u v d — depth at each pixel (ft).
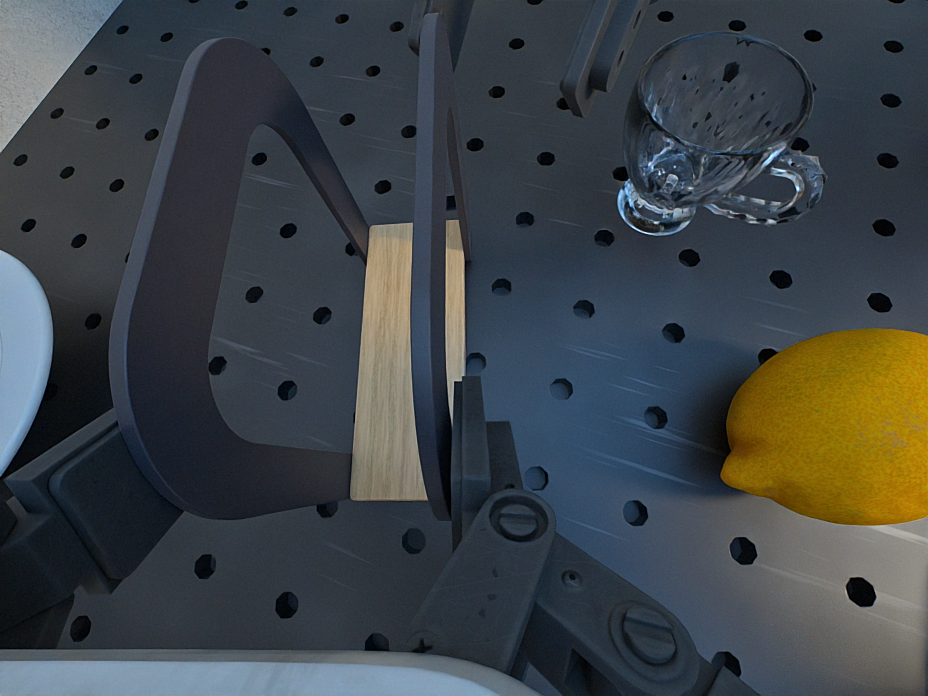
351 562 0.626
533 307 0.727
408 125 0.888
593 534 0.606
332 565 0.628
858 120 0.781
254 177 0.885
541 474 0.676
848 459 0.420
